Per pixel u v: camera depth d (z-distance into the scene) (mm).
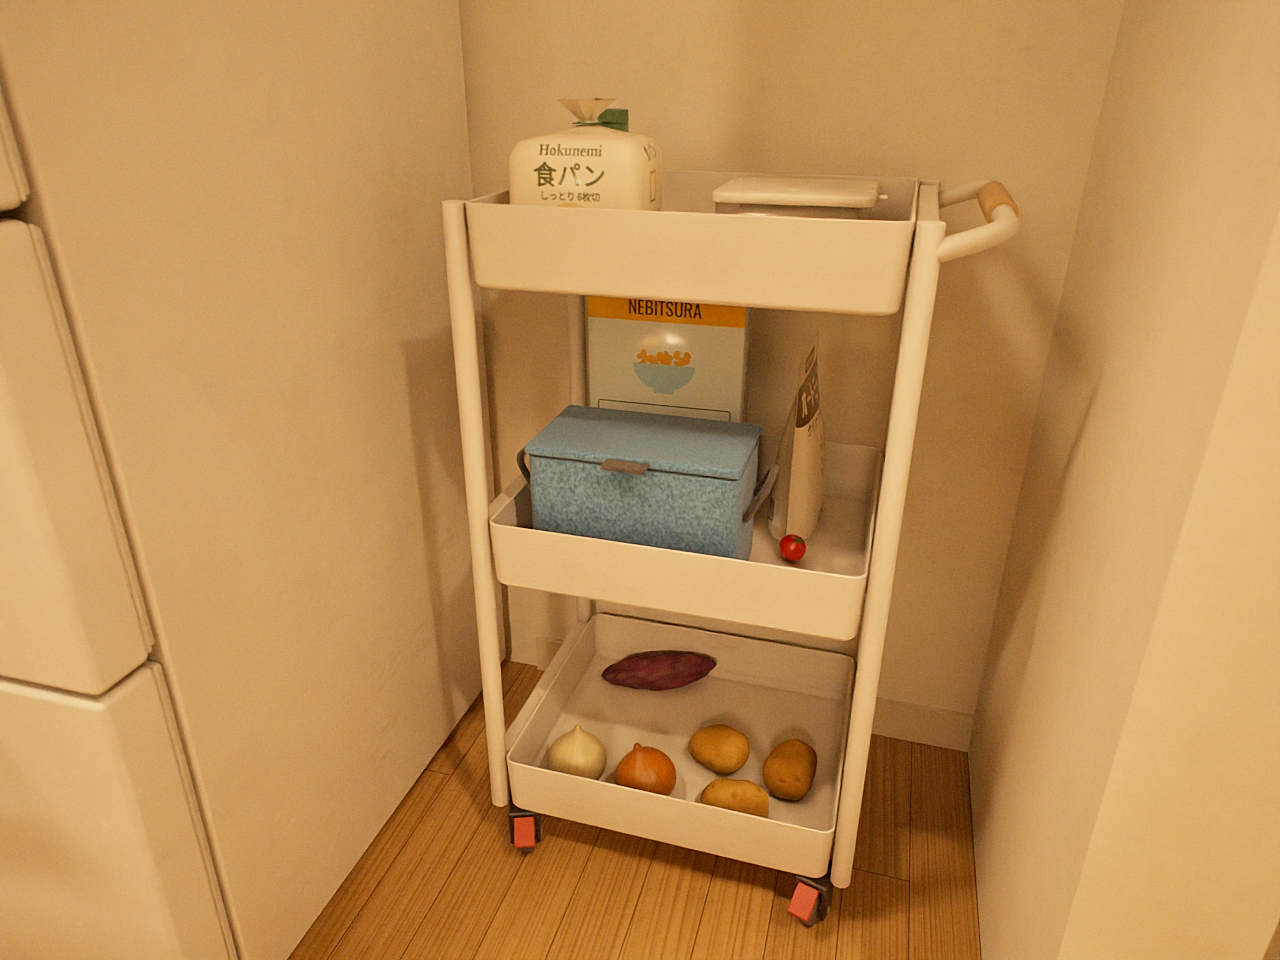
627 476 865
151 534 682
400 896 1044
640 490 867
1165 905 628
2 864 789
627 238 745
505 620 1428
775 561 976
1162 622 546
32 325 569
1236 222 500
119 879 745
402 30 922
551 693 1170
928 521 1154
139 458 662
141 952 783
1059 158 948
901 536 1173
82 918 788
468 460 882
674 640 1300
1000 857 938
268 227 764
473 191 1150
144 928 766
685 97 1030
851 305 716
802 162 1022
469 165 1094
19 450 574
